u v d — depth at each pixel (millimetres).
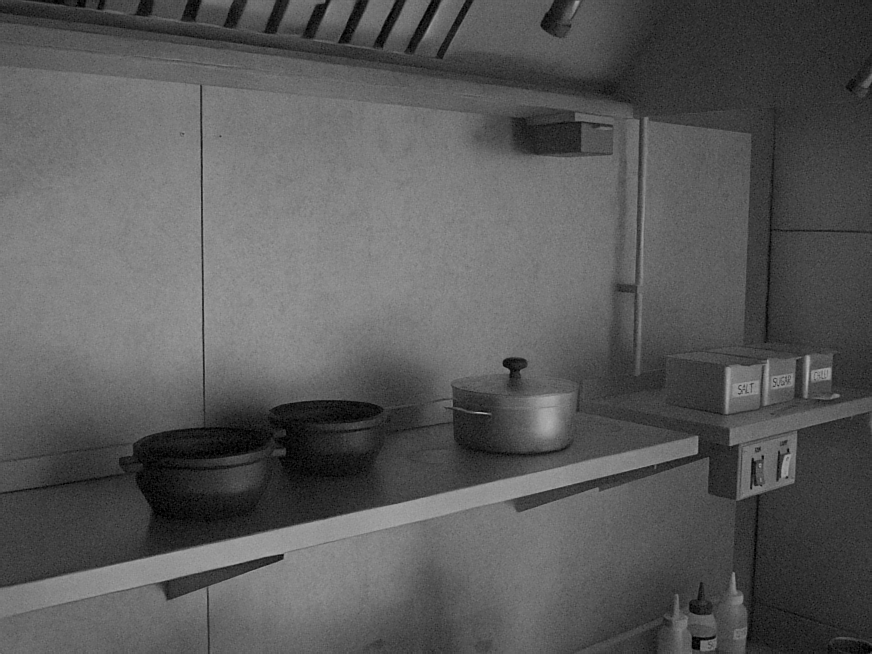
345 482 1161
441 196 1479
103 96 1136
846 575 1979
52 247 1113
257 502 1045
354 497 1099
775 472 1590
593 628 1799
